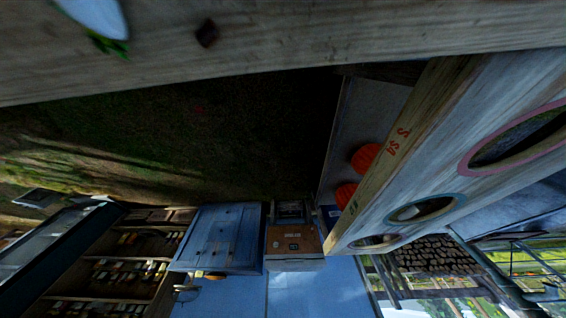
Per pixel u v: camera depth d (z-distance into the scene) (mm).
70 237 1328
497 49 136
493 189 393
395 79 327
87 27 106
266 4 117
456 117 230
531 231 1093
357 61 147
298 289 1289
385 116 680
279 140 1059
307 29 128
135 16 121
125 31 120
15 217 2187
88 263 1405
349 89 559
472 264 2205
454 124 239
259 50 140
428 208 651
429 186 379
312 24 126
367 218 532
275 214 1878
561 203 829
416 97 262
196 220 1532
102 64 146
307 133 1016
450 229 1589
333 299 1208
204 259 1195
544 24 122
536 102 210
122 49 129
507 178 354
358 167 775
